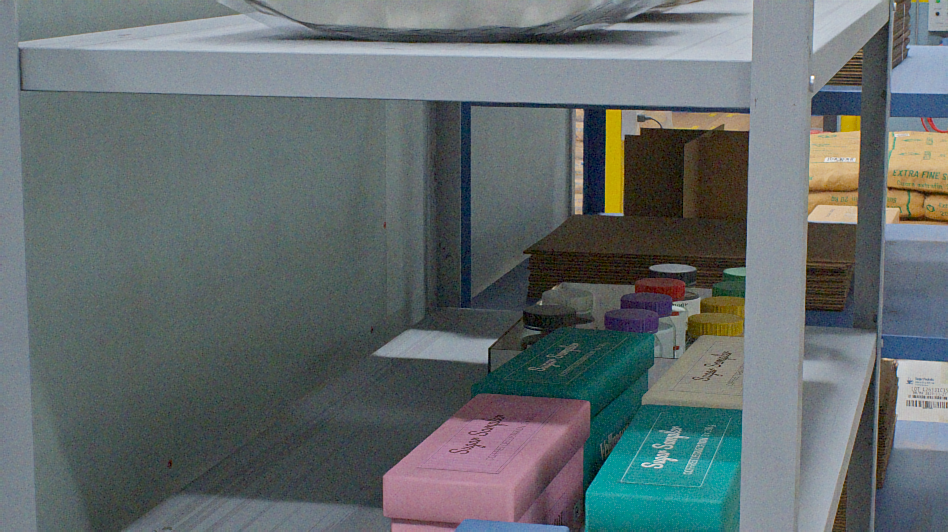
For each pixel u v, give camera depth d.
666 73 1.200
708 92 1.196
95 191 1.572
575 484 1.539
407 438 1.839
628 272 2.594
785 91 1.177
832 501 1.646
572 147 3.394
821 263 2.531
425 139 2.506
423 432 1.860
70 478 1.552
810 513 1.607
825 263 2.530
